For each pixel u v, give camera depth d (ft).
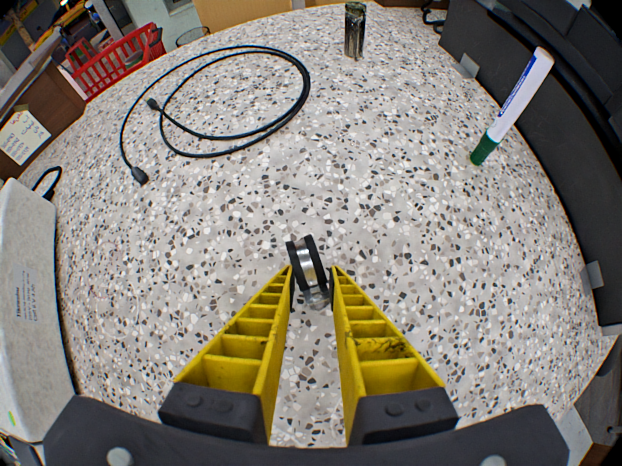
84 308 0.628
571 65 0.375
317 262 0.522
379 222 0.642
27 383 0.319
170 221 0.688
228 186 0.704
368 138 0.719
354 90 0.784
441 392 0.180
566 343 0.475
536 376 0.467
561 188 0.590
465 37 0.697
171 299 0.621
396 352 0.280
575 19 0.218
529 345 0.502
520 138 0.699
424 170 0.678
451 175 0.668
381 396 0.187
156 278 0.641
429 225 0.630
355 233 0.639
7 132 0.619
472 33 0.648
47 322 0.513
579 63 0.331
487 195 0.643
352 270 0.613
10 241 0.427
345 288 0.452
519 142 0.694
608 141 0.306
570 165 0.513
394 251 0.618
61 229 0.729
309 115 0.759
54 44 0.584
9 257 0.411
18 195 0.486
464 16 0.621
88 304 0.631
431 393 0.182
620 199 0.318
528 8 0.387
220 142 0.754
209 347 0.258
